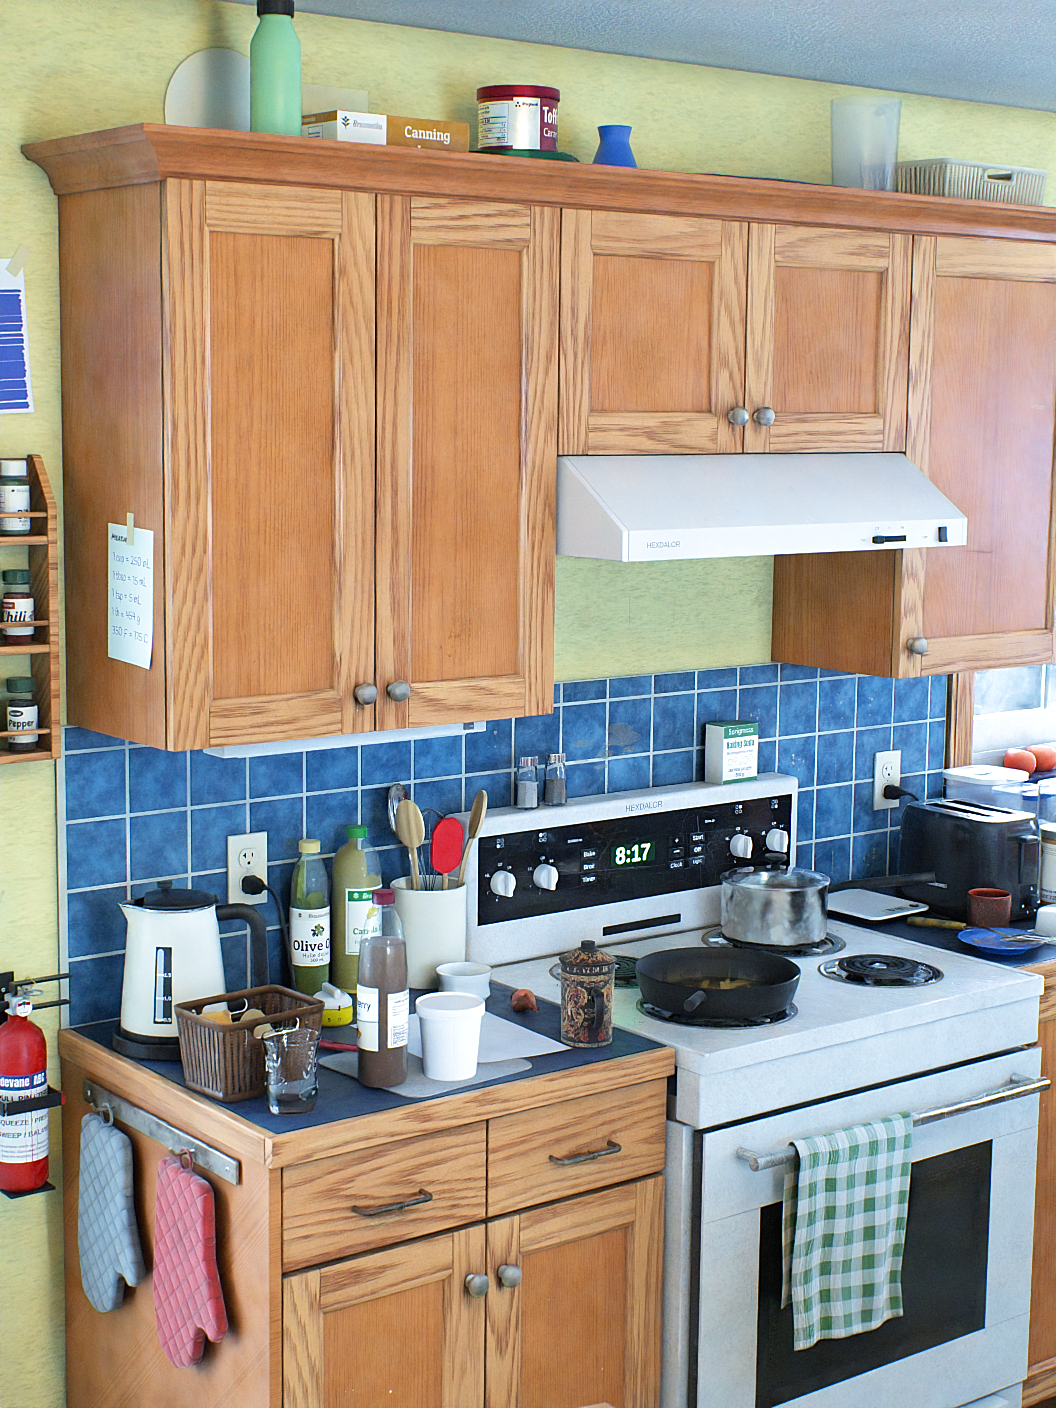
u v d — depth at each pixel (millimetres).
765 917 3801
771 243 3585
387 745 3615
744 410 3551
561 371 3351
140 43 3215
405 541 3211
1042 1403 4062
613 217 3379
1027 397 4028
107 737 3301
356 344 3122
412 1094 3015
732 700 4079
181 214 2931
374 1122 2929
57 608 3161
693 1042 3282
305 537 3118
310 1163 2891
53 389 3193
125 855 3342
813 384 3692
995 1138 3635
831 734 4249
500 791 3770
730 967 3582
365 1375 2998
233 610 3060
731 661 4077
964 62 3797
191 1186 2955
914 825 4141
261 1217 2876
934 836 4099
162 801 3370
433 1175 3019
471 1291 3053
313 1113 2939
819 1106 3366
